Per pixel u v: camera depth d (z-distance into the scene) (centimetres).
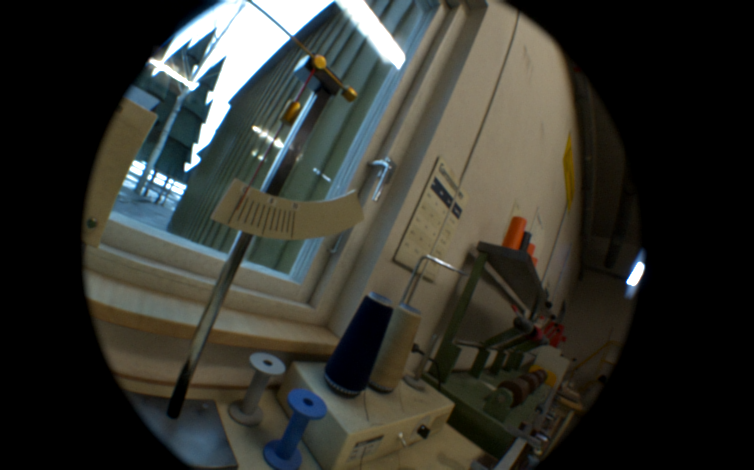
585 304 571.1
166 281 38.7
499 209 104.3
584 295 579.7
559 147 158.4
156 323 30.4
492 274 117.1
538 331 105.8
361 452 35.3
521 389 72.7
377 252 62.2
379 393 48.3
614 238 411.9
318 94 29.1
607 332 511.5
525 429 44.6
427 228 70.7
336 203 34.3
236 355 42.8
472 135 76.6
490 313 130.3
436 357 85.2
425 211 68.1
